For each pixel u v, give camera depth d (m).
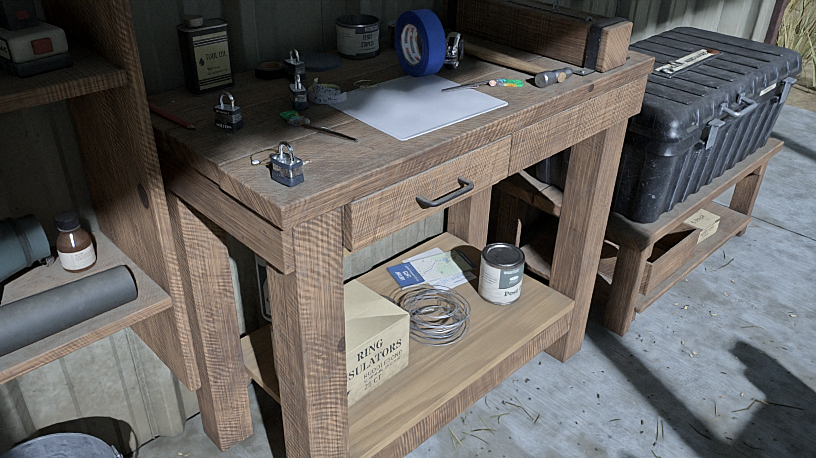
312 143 1.074
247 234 1.031
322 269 1.035
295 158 0.947
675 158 1.714
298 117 1.142
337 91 1.227
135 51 0.907
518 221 2.141
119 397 1.502
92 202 1.283
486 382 1.590
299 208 0.922
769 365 1.895
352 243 1.033
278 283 1.057
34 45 0.857
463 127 1.139
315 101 1.213
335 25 1.522
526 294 1.786
